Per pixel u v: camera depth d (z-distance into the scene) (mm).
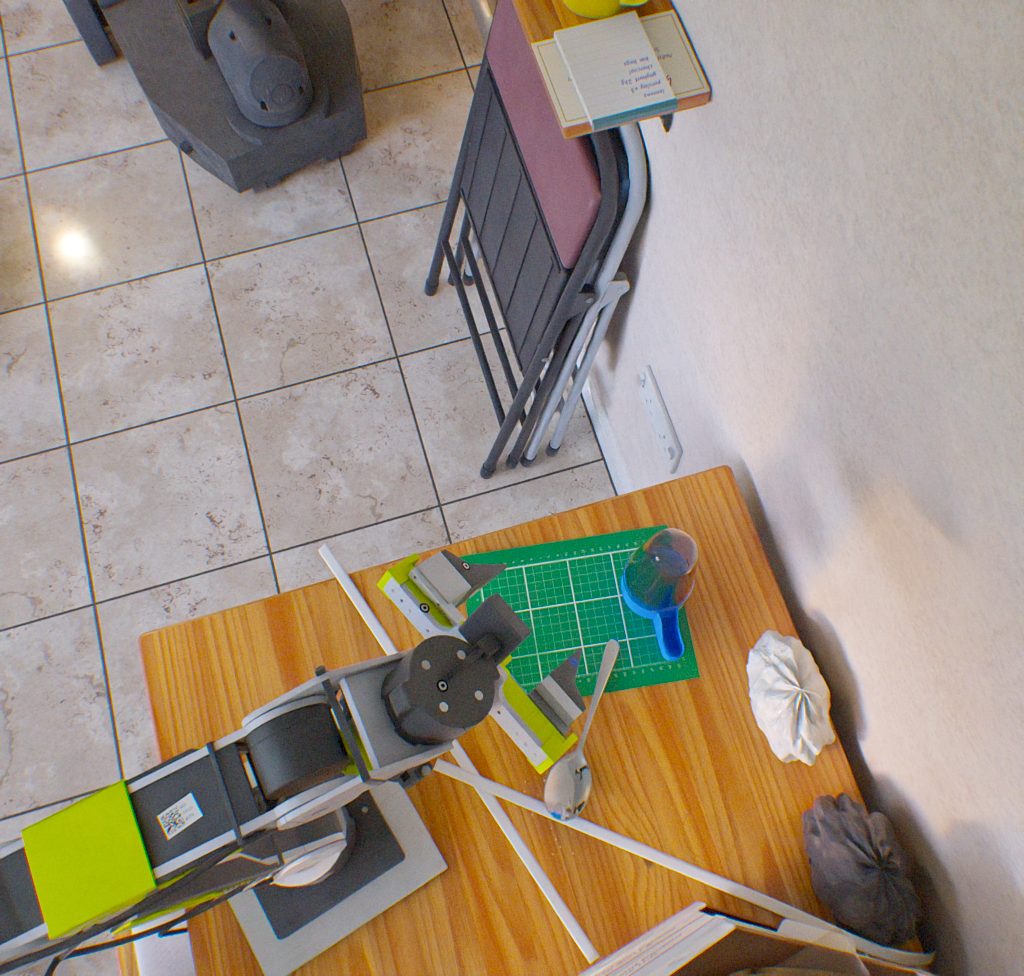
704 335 1238
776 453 1108
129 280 2140
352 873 1027
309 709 648
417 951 1027
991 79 591
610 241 1377
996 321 652
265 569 1927
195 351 2083
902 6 657
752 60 896
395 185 2224
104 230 2181
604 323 1542
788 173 888
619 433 1885
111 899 632
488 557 1166
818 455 996
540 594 1152
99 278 2140
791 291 951
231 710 1108
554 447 1949
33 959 623
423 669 639
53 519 1958
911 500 832
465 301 1913
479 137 1649
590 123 985
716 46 964
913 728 954
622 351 1681
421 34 2368
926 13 634
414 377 2066
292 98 1975
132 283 2137
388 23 2378
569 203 1349
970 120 621
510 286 1649
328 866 966
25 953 644
